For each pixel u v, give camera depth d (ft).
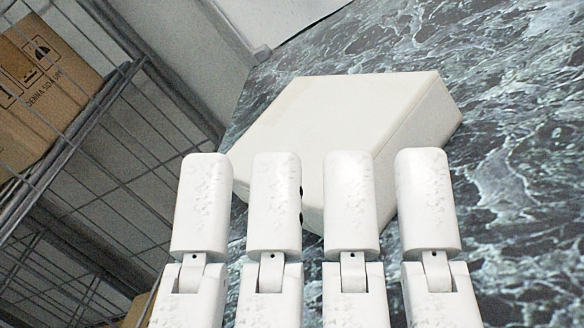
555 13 1.112
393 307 0.814
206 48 3.003
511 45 1.130
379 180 0.927
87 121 2.443
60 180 4.135
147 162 3.804
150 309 3.619
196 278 0.375
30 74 2.356
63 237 4.483
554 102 0.916
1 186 2.473
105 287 5.301
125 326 3.669
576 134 0.831
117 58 3.162
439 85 0.983
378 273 0.366
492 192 0.856
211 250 0.383
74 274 5.214
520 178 0.839
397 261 0.880
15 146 2.206
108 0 2.881
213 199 0.403
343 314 0.337
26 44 2.399
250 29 2.223
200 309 0.348
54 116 2.385
